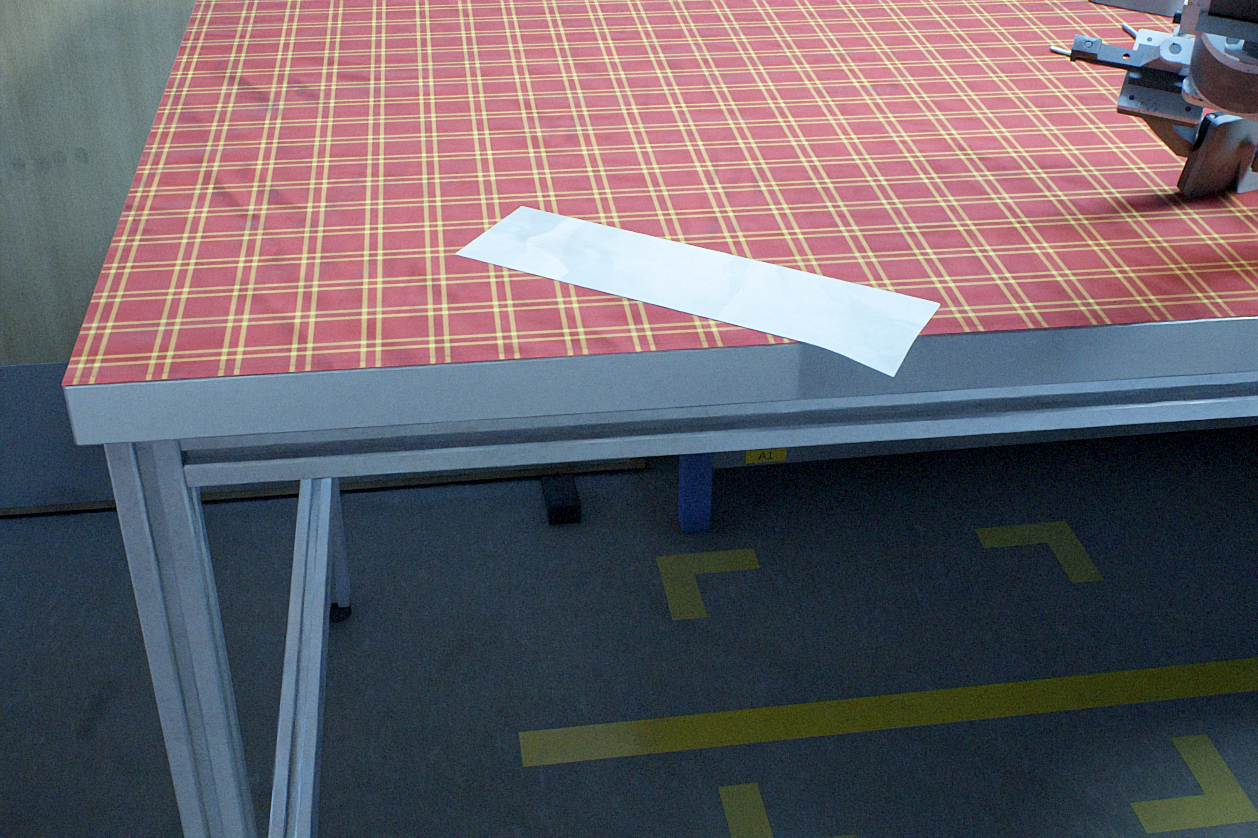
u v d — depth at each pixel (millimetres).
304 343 729
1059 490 1993
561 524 1922
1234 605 1798
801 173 904
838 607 1789
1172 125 841
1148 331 757
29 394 1831
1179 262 809
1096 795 1542
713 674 1689
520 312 756
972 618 1774
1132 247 823
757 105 996
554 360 721
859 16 1153
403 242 821
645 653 1718
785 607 1788
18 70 1633
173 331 737
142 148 1696
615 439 762
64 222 1727
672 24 1134
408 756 1580
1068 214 858
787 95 1012
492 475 1988
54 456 1879
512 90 1015
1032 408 788
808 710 1642
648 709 1642
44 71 1637
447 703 1647
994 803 1532
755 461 1867
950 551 1881
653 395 739
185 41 1093
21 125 1664
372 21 1134
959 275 794
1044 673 1695
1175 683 1683
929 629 1757
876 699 1657
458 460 755
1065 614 1781
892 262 806
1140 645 1736
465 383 722
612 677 1684
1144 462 2050
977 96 1013
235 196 870
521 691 1664
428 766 1569
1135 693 1669
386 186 883
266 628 1749
